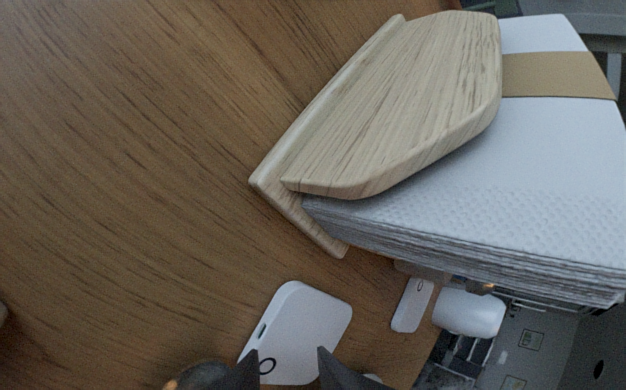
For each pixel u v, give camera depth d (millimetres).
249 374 67
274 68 101
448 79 73
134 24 58
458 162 68
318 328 122
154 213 74
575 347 2209
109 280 63
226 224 94
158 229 76
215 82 84
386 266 181
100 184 60
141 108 67
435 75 79
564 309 1323
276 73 102
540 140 53
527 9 637
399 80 92
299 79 110
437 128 62
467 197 60
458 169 67
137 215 70
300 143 102
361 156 74
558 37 67
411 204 70
